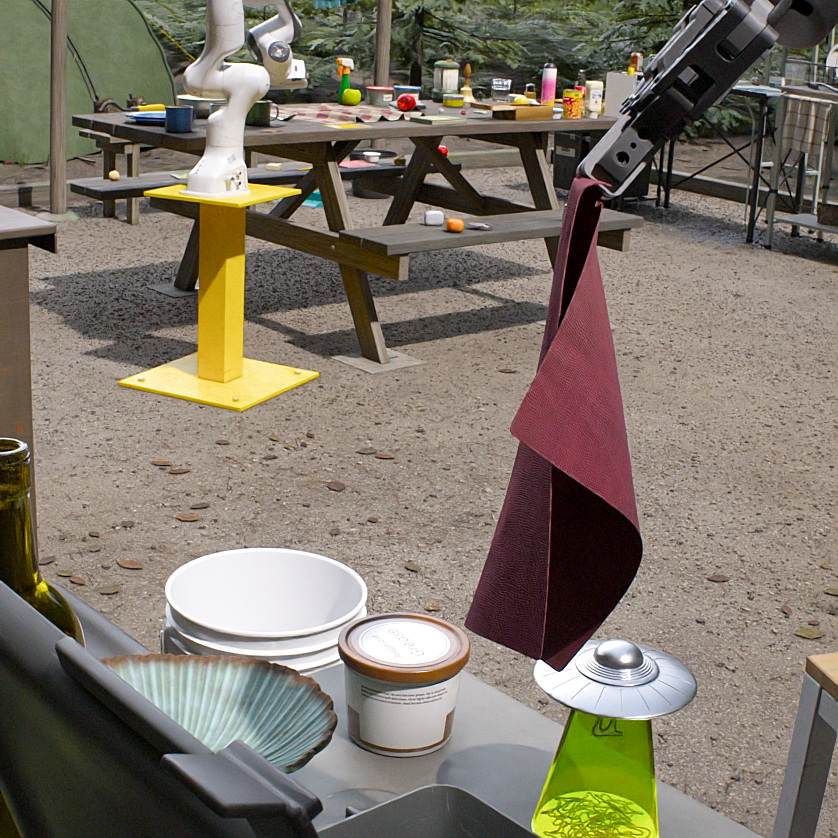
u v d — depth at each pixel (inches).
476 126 194.92
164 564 119.60
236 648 77.93
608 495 25.70
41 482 136.20
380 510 134.03
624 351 194.52
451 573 120.63
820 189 361.24
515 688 102.03
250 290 218.09
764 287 241.39
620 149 24.65
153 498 133.88
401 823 31.97
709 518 136.02
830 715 46.14
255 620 89.43
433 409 164.89
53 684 18.18
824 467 152.06
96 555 120.52
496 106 202.92
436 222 183.29
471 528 130.88
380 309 209.82
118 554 121.00
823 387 182.75
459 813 32.36
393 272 173.99
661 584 120.72
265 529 128.16
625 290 232.06
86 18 355.58
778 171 271.71
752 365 190.93
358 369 179.25
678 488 143.64
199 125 178.62
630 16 454.28
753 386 181.31
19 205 281.99
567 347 24.74
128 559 120.13
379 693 37.59
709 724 97.91
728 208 324.58
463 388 173.59
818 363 194.39
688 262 258.46
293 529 128.51
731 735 96.49
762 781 90.50
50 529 125.30
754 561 126.32
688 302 226.28
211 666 37.12
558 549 29.10
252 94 158.62
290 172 223.75
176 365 175.31
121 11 360.31
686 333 206.38
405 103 204.73
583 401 25.24
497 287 228.79
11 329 69.43
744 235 290.70
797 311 225.05
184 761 12.58
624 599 117.50
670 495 141.59
